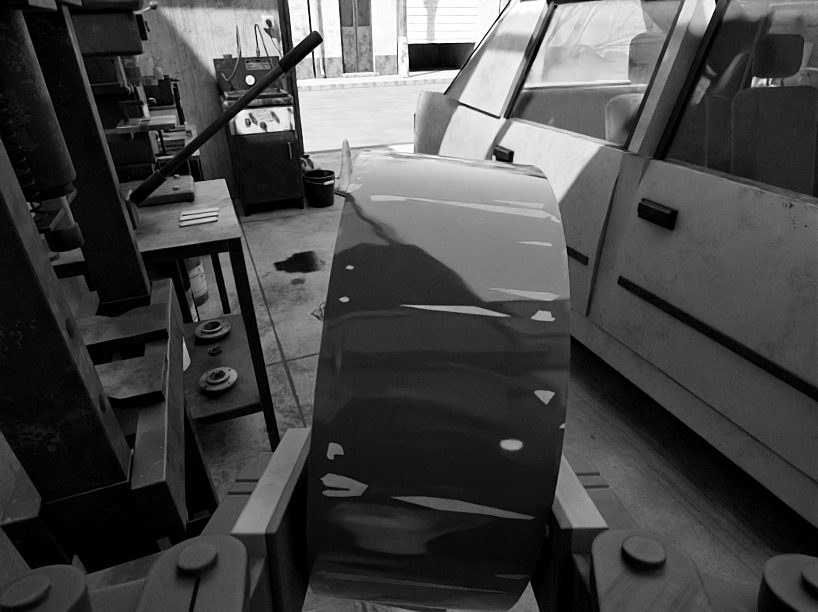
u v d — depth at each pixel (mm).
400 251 75
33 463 503
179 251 1189
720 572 1252
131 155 1667
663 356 1458
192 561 58
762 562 1271
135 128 1352
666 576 55
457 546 74
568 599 68
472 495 71
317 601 389
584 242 1667
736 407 1261
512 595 81
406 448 70
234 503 81
